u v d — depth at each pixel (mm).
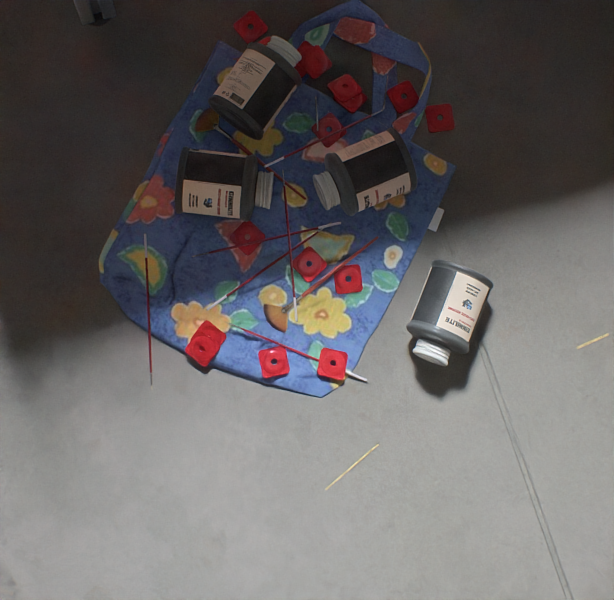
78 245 1937
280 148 1955
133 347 1919
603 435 1926
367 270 1937
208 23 1990
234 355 1904
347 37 1992
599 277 1958
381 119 1976
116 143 1960
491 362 1936
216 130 1958
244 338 1908
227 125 1959
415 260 1952
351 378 1924
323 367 1906
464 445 1917
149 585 1874
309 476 1903
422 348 1870
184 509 1890
